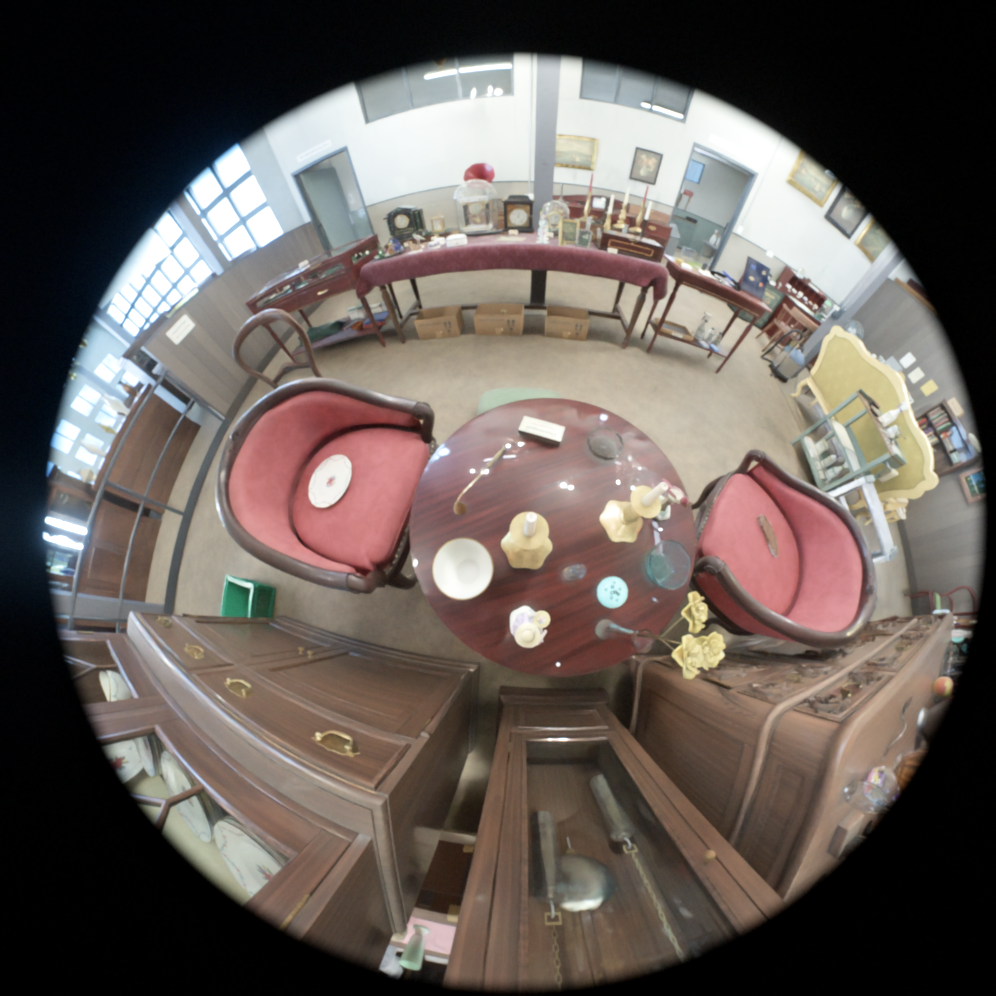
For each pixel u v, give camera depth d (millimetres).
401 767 280
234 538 460
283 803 143
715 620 946
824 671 288
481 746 901
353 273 1020
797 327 1695
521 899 101
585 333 1620
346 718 382
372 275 1059
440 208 1669
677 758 452
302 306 1140
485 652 505
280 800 145
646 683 746
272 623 884
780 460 1378
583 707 810
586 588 544
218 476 451
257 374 760
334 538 700
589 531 583
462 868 388
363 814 170
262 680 379
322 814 159
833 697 179
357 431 840
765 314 1915
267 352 1816
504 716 727
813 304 1394
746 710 310
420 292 2103
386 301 1304
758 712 282
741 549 672
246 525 508
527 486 619
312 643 829
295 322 631
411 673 800
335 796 176
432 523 593
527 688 967
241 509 507
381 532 708
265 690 345
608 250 939
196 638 369
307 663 612
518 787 361
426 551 572
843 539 462
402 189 1309
